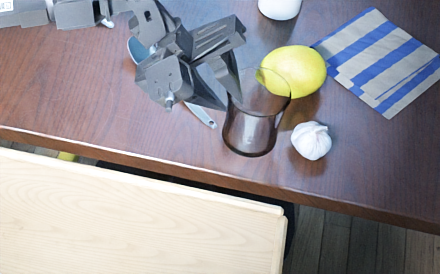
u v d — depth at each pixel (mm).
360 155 1125
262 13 1294
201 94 1062
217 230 1026
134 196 1057
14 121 1158
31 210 1043
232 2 1309
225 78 1028
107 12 967
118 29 1271
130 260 1000
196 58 1003
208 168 1110
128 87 1198
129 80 1206
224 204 1044
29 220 1034
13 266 995
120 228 1027
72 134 1144
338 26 1276
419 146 1135
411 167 1113
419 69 1216
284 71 1137
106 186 1066
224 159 1119
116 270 992
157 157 1120
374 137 1144
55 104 1178
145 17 1004
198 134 1145
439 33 1267
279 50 1158
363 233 1889
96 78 1209
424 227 1076
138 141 1137
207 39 1015
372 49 1241
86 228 1027
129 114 1167
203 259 1001
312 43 1254
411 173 1107
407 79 1206
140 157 1124
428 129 1153
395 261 1846
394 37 1255
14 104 1177
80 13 956
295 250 1860
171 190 1051
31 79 1207
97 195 1057
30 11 970
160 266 995
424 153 1128
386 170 1110
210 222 1033
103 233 1023
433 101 1184
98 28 1272
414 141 1140
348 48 1241
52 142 1149
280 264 986
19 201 1052
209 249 1010
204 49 1002
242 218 1037
